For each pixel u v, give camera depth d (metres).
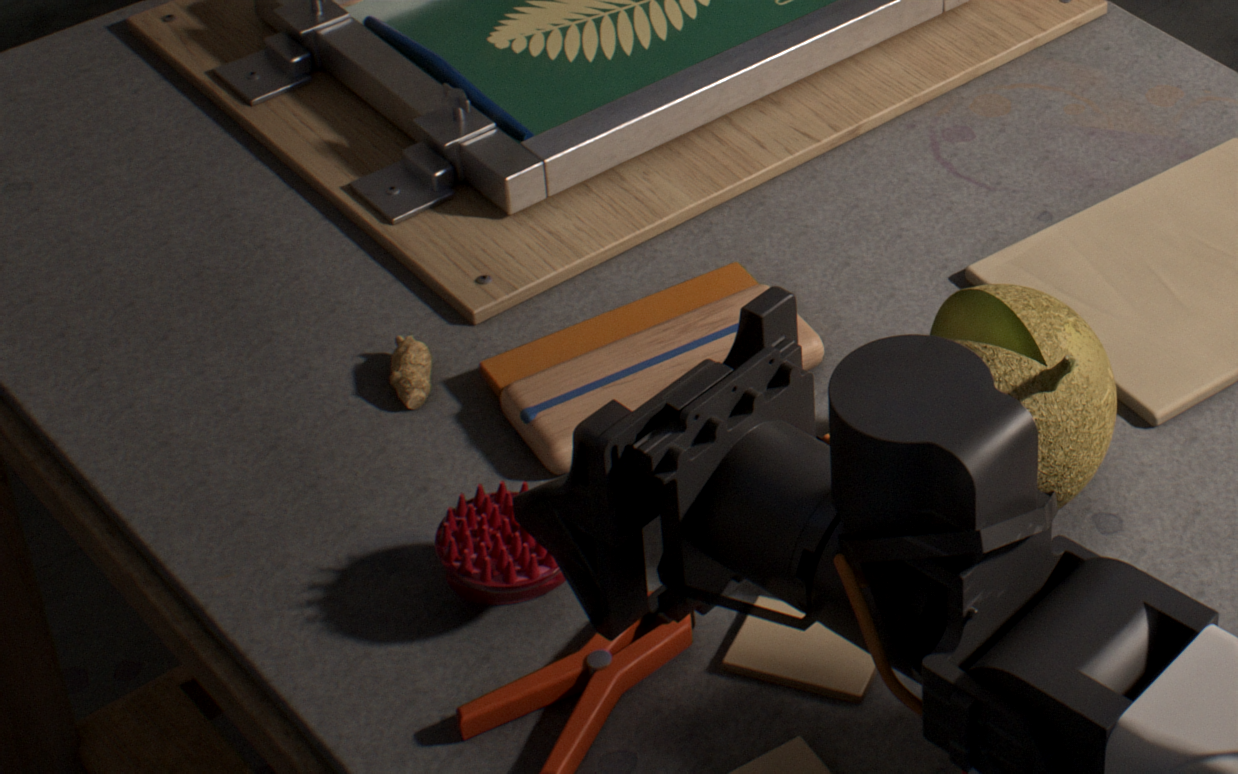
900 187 1.780
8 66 1.881
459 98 1.729
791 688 1.371
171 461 1.513
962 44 1.924
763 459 0.895
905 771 1.324
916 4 1.926
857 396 0.827
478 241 1.691
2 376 1.576
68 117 1.825
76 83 1.864
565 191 1.743
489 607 1.417
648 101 1.779
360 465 1.515
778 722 1.350
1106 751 0.796
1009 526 0.822
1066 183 1.790
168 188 1.753
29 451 1.535
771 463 0.893
